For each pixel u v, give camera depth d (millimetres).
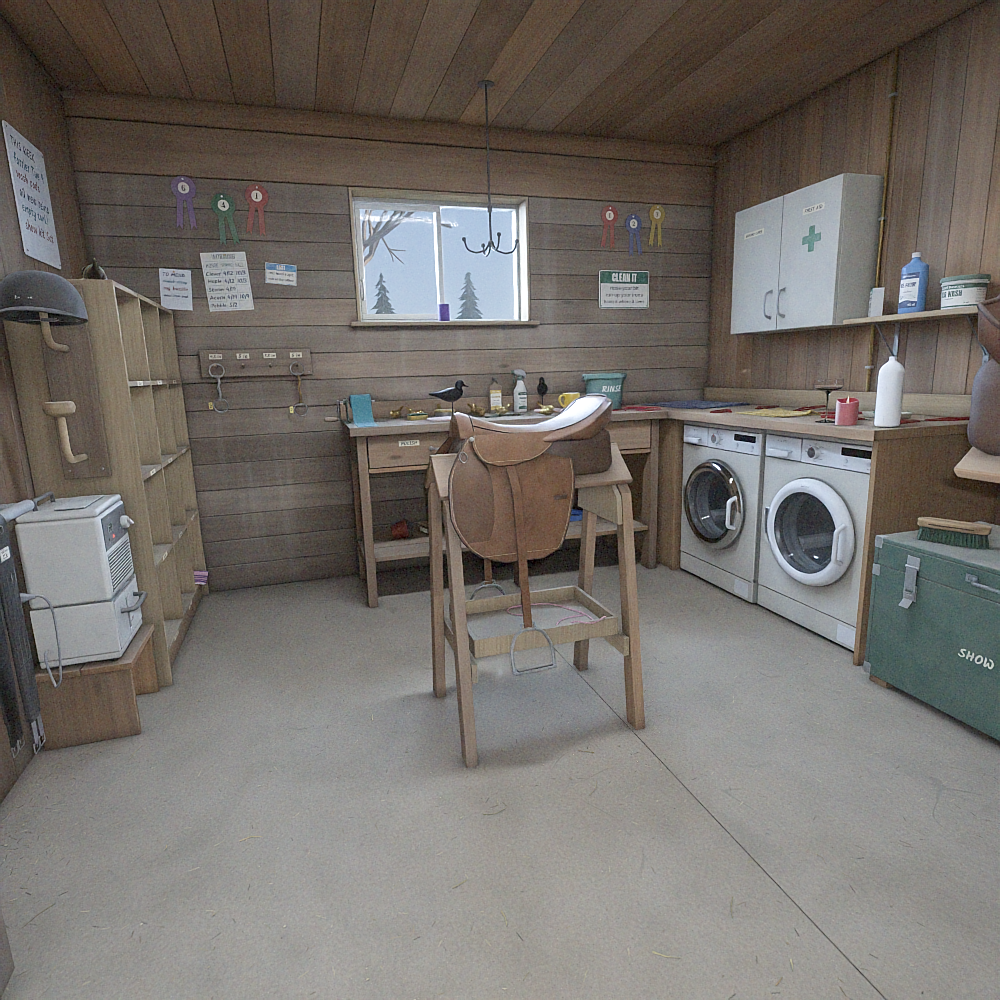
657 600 3107
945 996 1144
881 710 2078
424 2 2240
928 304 2649
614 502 1963
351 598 3261
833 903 1347
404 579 3535
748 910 1336
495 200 3543
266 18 2311
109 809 1710
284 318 3274
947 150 2517
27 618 2004
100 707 2014
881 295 2693
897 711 2070
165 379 2819
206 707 2225
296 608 3144
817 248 2890
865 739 1923
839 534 2421
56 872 1496
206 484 3304
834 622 2547
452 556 1802
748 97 3127
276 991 1191
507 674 2400
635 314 3882
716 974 1198
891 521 2296
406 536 3415
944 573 1959
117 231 2980
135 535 2257
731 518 3002
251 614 3083
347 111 3151
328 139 3184
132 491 2228
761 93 3085
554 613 2167
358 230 3427
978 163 2410
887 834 1537
